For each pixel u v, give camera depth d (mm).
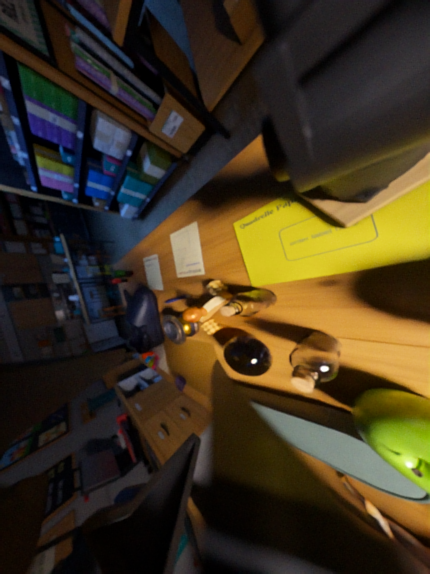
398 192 116
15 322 3696
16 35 671
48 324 4074
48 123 972
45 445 1742
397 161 89
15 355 3791
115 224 3140
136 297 466
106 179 1461
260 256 217
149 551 88
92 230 4702
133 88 925
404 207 124
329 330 181
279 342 228
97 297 4672
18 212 4004
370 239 140
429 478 104
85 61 743
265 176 193
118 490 1238
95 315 4576
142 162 1371
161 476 111
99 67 782
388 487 142
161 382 1849
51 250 4548
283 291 208
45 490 126
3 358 3698
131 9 554
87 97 859
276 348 234
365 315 156
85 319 2938
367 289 151
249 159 202
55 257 3144
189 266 339
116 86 840
